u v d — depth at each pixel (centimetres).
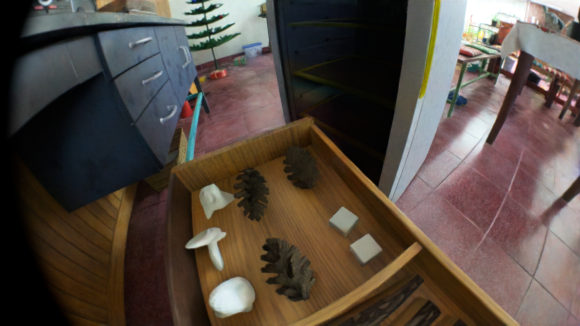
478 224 54.8
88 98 17.3
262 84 176.2
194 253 18.3
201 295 13.7
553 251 33.1
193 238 18.7
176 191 21.8
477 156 85.5
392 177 42.7
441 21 24.9
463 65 94.7
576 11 189.1
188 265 15.3
